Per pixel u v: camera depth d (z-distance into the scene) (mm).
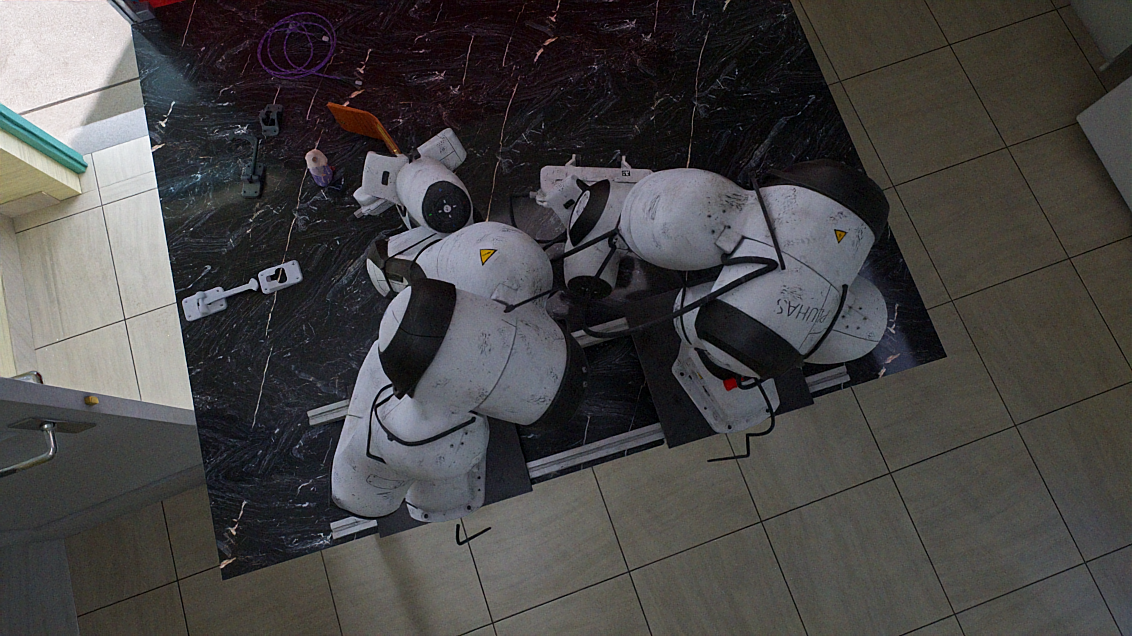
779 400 1245
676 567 2037
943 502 2071
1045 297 2219
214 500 1251
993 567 2025
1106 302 2212
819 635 1987
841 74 2423
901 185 2319
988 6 2481
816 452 2111
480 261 668
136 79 2457
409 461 652
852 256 579
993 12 2475
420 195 889
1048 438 2112
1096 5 2323
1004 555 2032
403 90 1448
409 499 1203
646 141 1412
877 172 2331
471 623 2007
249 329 1327
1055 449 2104
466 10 1493
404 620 2012
